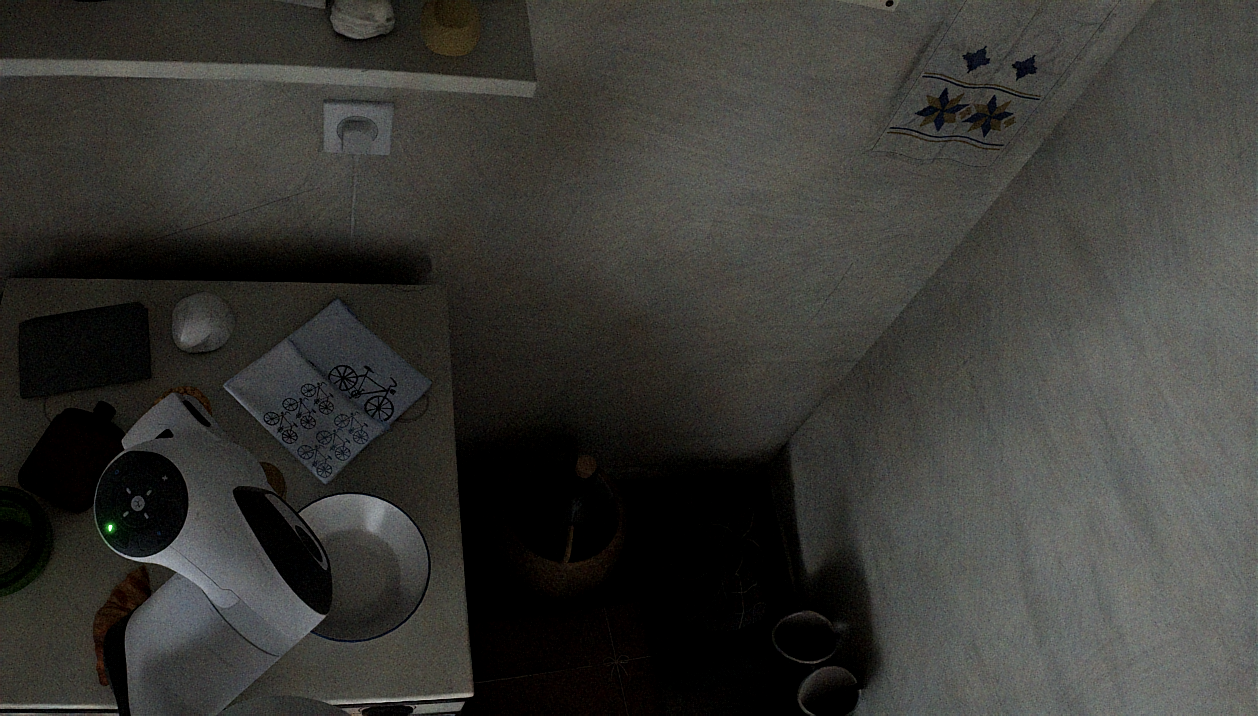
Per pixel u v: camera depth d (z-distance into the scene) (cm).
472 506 196.3
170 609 56.2
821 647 172.2
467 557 189.7
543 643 163.7
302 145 107.5
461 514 194.6
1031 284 130.2
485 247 130.7
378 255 128.4
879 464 170.5
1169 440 104.3
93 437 94.5
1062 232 123.6
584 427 185.8
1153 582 105.5
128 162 104.0
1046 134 125.7
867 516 174.1
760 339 165.5
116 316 105.8
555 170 118.9
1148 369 108.0
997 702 133.6
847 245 143.6
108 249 116.8
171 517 53.1
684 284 146.5
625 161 119.4
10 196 104.4
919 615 155.8
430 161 113.8
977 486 141.9
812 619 169.2
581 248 134.4
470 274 135.7
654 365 167.9
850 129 119.9
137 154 103.3
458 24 76.9
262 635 57.0
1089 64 113.7
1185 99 100.8
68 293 106.4
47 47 67.7
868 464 174.3
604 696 161.1
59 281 106.9
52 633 84.9
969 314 144.9
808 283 151.6
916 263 151.0
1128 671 108.2
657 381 173.4
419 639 96.1
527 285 140.4
